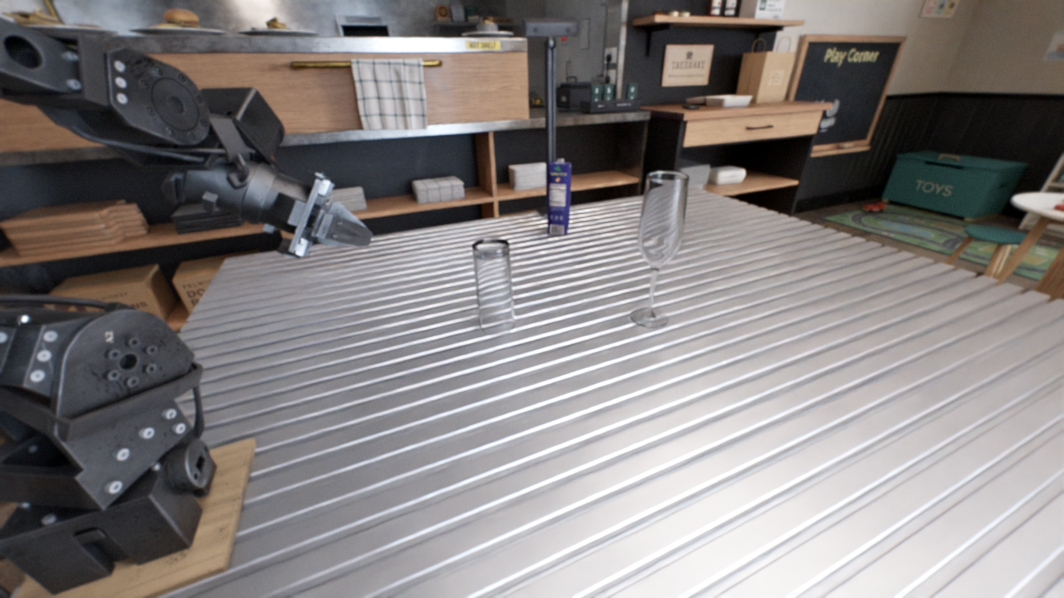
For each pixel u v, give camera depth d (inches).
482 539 12.89
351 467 15.42
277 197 15.57
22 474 10.12
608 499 14.51
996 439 15.90
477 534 13.03
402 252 34.15
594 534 12.95
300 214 15.44
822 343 21.66
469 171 84.48
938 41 126.57
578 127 89.55
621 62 89.71
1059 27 112.61
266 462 15.66
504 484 14.60
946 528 12.89
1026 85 120.25
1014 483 14.22
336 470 15.27
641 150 87.06
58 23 50.66
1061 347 21.68
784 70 96.15
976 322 23.12
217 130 14.15
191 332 23.91
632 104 82.60
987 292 26.12
